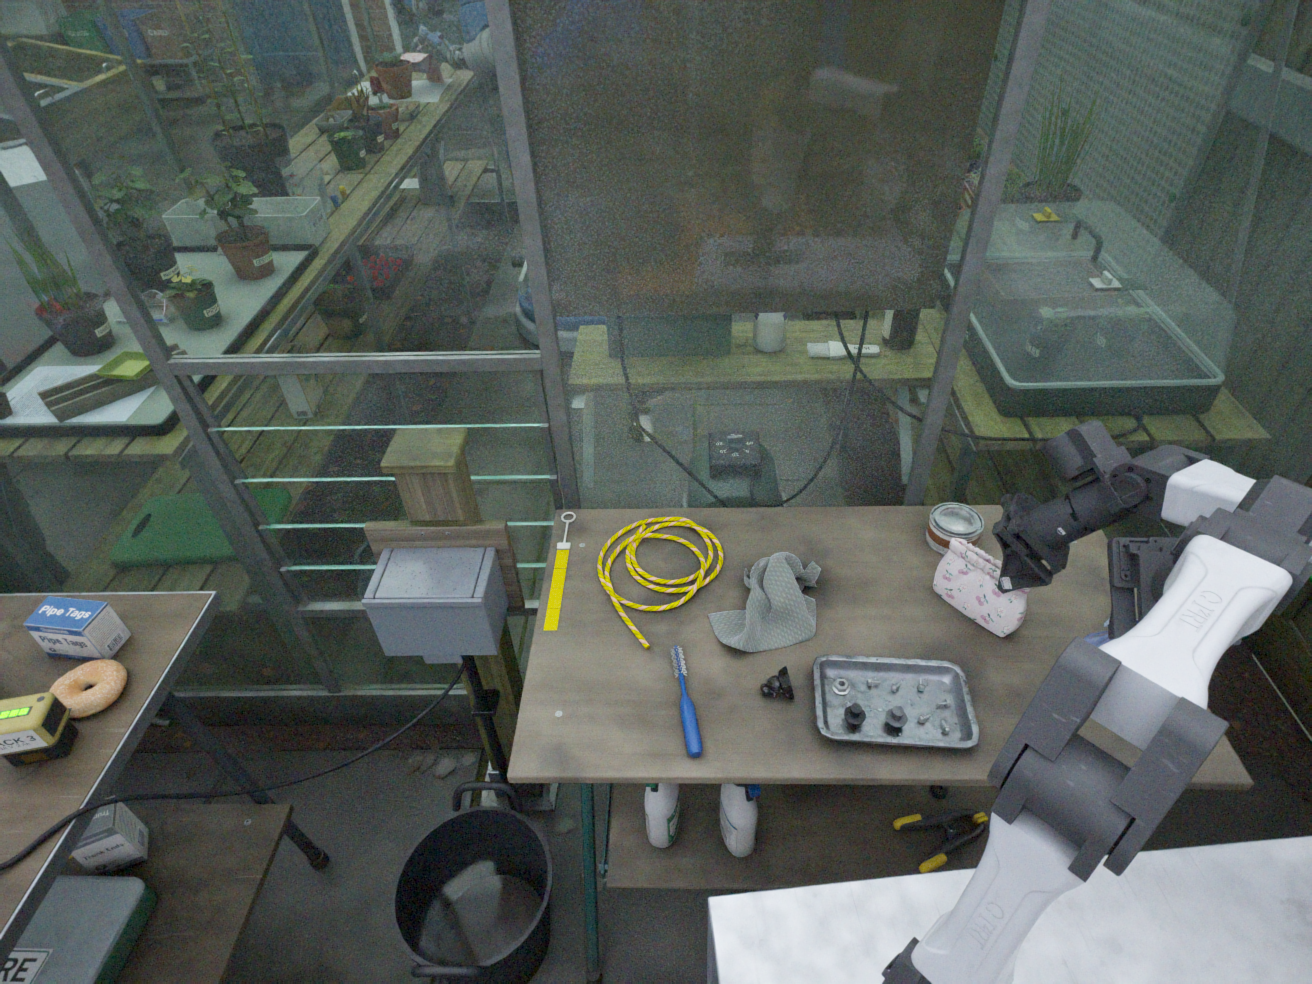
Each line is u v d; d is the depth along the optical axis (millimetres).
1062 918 811
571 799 1751
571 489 1407
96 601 1077
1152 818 473
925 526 1288
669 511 1337
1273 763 1772
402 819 1735
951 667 1051
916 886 838
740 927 813
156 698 1050
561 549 1275
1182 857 854
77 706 1005
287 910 1602
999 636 1114
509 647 1489
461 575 1173
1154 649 510
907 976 647
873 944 798
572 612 1174
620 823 1400
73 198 1082
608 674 1087
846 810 1404
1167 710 490
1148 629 526
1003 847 549
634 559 1243
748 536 1284
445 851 1491
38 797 938
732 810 1272
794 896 834
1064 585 1182
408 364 1241
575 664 1102
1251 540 600
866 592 1184
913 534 1275
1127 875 842
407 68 3167
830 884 842
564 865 1646
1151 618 535
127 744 997
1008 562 1033
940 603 1163
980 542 1256
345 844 1698
